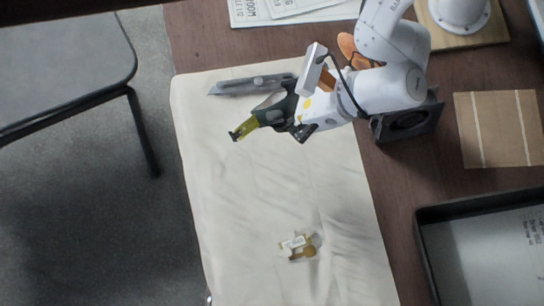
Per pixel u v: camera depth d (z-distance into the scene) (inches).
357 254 100.20
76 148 134.76
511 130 105.51
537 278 100.08
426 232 101.07
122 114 136.71
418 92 89.15
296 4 109.06
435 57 107.97
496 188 103.30
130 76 117.37
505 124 105.70
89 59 117.86
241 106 104.91
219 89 104.98
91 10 30.29
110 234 131.03
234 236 100.21
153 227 131.64
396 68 89.04
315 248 100.09
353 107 91.43
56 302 127.67
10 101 116.19
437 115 102.54
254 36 107.73
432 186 103.04
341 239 100.65
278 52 107.24
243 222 100.74
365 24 88.17
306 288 98.80
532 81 107.61
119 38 118.70
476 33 108.71
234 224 100.63
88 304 127.80
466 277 99.75
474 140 104.93
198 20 108.05
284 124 95.43
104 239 130.77
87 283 128.71
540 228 101.84
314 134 104.27
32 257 129.47
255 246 99.97
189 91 105.11
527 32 109.58
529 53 108.73
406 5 86.74
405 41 88.69
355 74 91.57
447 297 98.94
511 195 101.14
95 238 130.75
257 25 108.06
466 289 99.34
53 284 128.43
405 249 100.66
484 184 103.39
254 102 105.13
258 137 103.85
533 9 78.84
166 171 134.30
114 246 130.52
